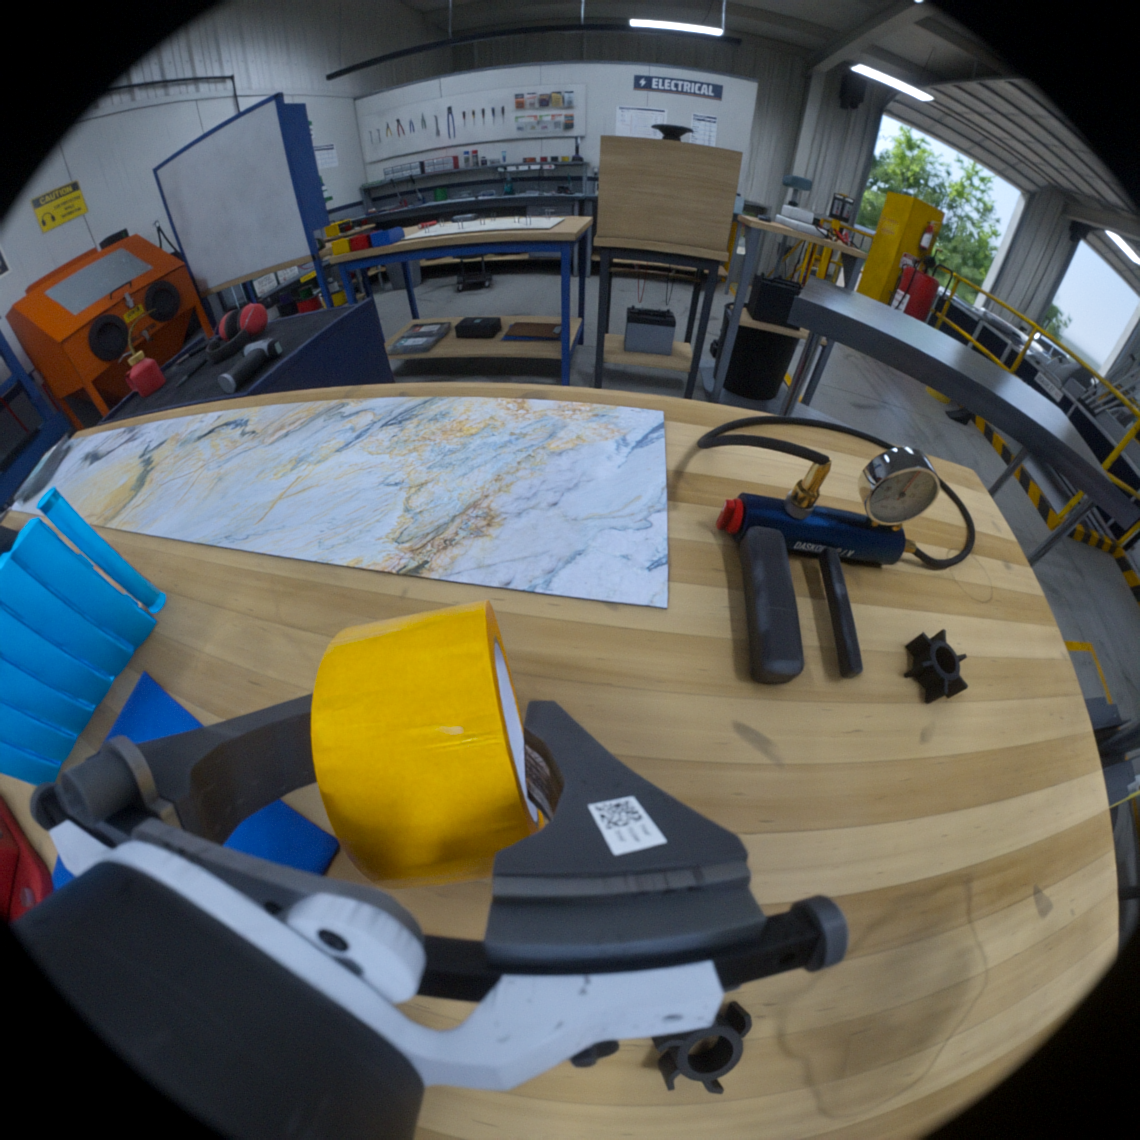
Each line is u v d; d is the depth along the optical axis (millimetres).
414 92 2264
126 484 354
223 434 398
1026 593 264
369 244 1451
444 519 300
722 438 260
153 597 237
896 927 130
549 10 2341
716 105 2232
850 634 220
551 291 3285
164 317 1255
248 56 929
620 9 2272
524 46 3085
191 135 1046
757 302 1559
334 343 661
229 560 279
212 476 346
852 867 157
